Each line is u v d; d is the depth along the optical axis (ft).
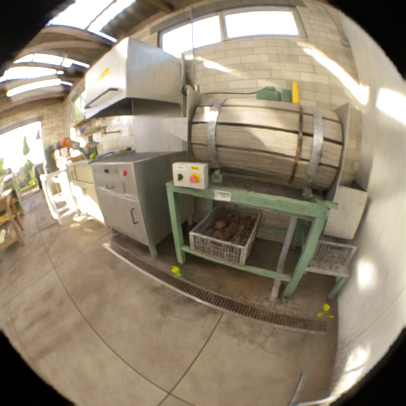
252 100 2.474
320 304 2.538
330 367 1.070
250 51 2.973
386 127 1.257
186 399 1.152
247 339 2.229
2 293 1.493
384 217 1.513
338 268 2.325
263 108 2.278
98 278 3.585
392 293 0.747
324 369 1.103
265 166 2.570
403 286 0.549
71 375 0.908
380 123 1.439
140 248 4.911
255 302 3.006
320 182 2.198
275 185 3.832
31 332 1.247
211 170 4.741
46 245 4.564
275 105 2.208
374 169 1.944
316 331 1.966
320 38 1.739
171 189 3.306
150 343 2.177
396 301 0.566
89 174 5.008
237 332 2.402
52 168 5.502
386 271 1.110
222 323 2.626
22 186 15.907
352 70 1.755
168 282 3.679
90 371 1.243
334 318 2.069
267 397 1.011
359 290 1.726
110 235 5.550
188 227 6.030
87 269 3.829
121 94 2.616
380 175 1.712
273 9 1.839
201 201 5.794
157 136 4.988
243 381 1.434
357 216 2.062
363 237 2.190
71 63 5.304
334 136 1.713
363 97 1.836
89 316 2.458
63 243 4.848
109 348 1.886
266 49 2.744
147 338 2.272
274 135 2.172
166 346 2.154
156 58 2.848
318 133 1.815
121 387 1.158
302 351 1.690
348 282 2.286
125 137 6.474
